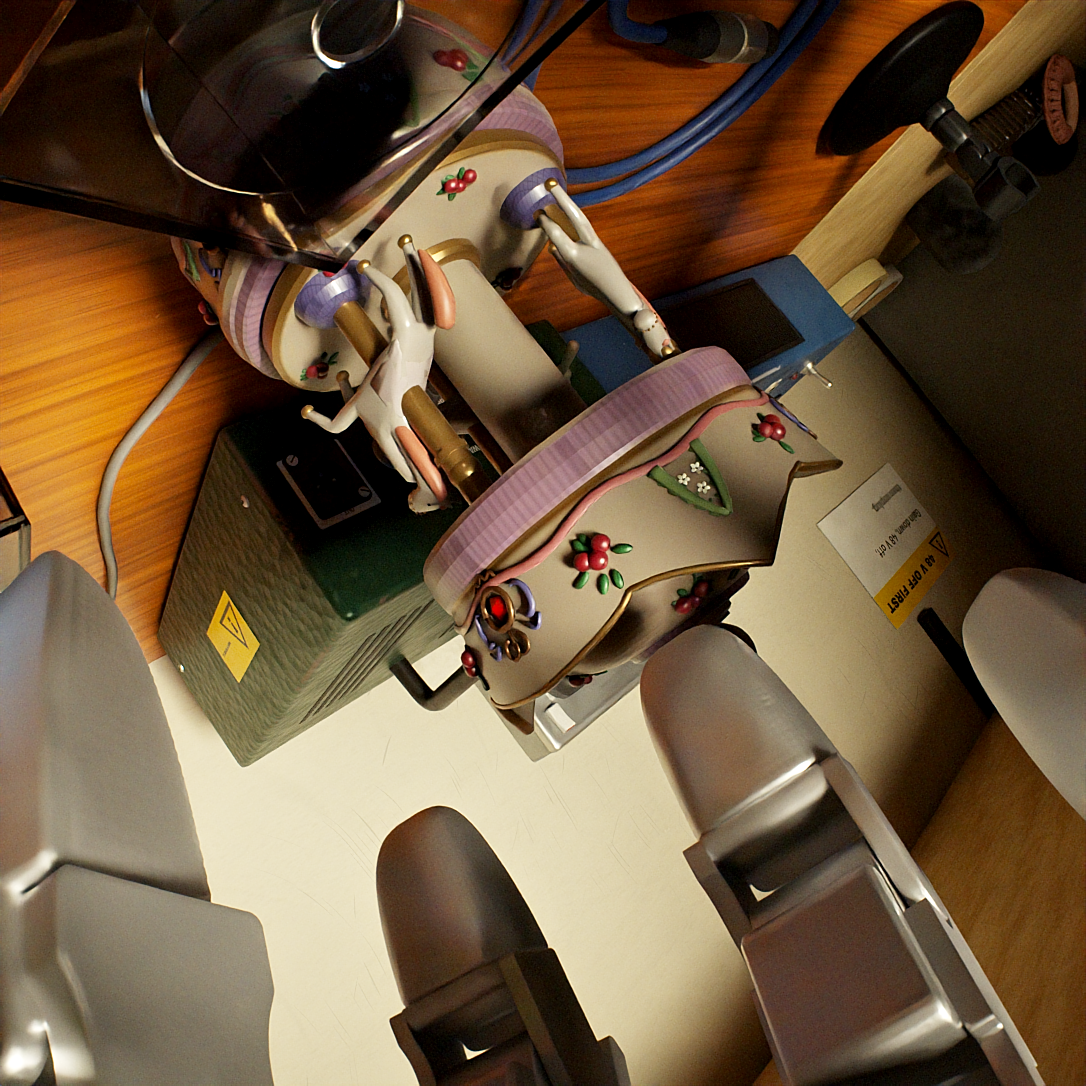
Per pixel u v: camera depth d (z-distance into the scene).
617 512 0.150
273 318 0.176
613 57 0.287
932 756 0.869
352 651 0.372
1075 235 0.968
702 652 0.132
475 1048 0.134
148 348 0.261
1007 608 0.105
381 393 0.170
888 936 0.092
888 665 0.903
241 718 0.432
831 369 1.136
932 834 0.770
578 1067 0.118
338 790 0.572
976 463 1.218
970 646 0.114
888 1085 0.088
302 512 0.328
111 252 0.213
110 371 0.257
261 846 0.529
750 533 0.147
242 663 0.399
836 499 0.998
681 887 0.658
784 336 0.606
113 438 0.290
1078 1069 0.378
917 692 0.906
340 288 0.170
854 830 0.122
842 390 1.124
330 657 0.350
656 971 0.613
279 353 0.185
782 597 0.872
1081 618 0.096
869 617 0.925
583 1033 0.126
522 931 0.134
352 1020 0.501
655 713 0.132
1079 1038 0.398
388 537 0.342
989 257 0.832
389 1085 0.490
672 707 0.129
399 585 0.334
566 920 0.602
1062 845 0.588
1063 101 0.871
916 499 1.081
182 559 0.402
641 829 0.668
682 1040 0.594
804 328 0.628
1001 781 0.762
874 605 0.939
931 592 1.005
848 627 0.900
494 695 0.174
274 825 0.540
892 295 1.168
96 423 0.275
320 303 0.170
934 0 0.406
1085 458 1.070
